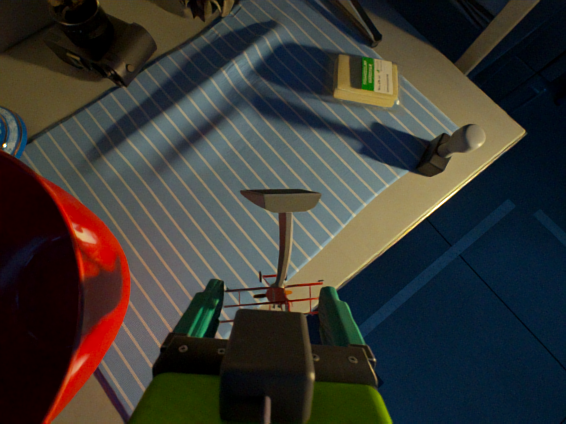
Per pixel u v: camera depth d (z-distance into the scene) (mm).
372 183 361
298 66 401
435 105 385
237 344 92
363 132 377
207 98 386
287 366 84
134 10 429
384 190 360
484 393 1129
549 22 650
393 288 1222
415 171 365
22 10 391
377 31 391
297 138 377
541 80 1426
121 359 321
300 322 107
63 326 325
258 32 412
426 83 392
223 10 391
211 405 91
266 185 364
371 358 129
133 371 318
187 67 404
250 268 341
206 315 157
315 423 87
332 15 418
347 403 95
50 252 341
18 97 400
